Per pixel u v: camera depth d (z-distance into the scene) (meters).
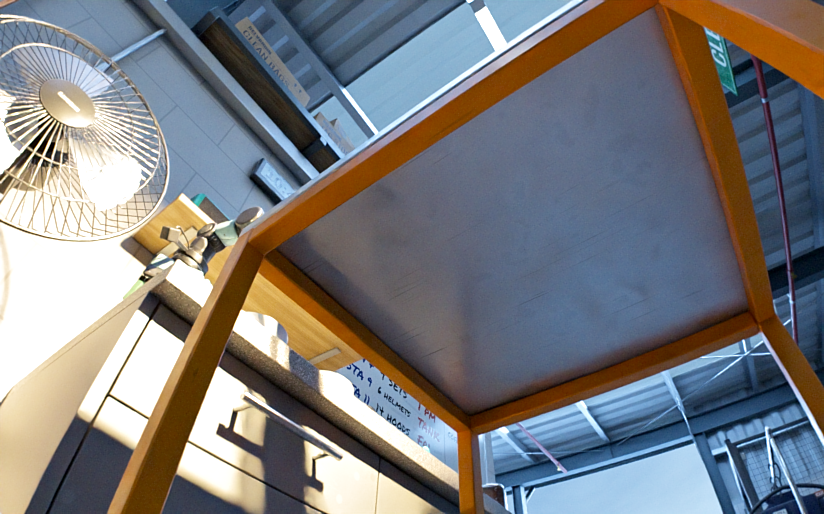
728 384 5.760
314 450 0.699
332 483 0.700
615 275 0.519
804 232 4.144
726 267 0.507
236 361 0.645
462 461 0.673
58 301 0.975
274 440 0.641
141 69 1.506
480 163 0.432
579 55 0.364
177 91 1.628
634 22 0.344
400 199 0.461
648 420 6.345
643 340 0.593
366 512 0.734
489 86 0.359
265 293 1.348
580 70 0.372
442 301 0.556
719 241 0.482
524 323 0.577
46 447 0.421
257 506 0.568
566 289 0.536
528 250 0.499
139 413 0.494
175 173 1.462
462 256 0.508
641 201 0.453
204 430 0.553
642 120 0.398
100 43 1.381
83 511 0.394
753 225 0.436
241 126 1.892
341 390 0.755
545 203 0.459
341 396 0.748
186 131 1.588
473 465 0.660
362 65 3.284
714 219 0.464
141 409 0.494
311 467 0.678
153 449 0.296
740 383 5.804
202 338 0.373
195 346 0.364
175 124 1.552
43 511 0.362
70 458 0.406
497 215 0.470
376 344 0.591
